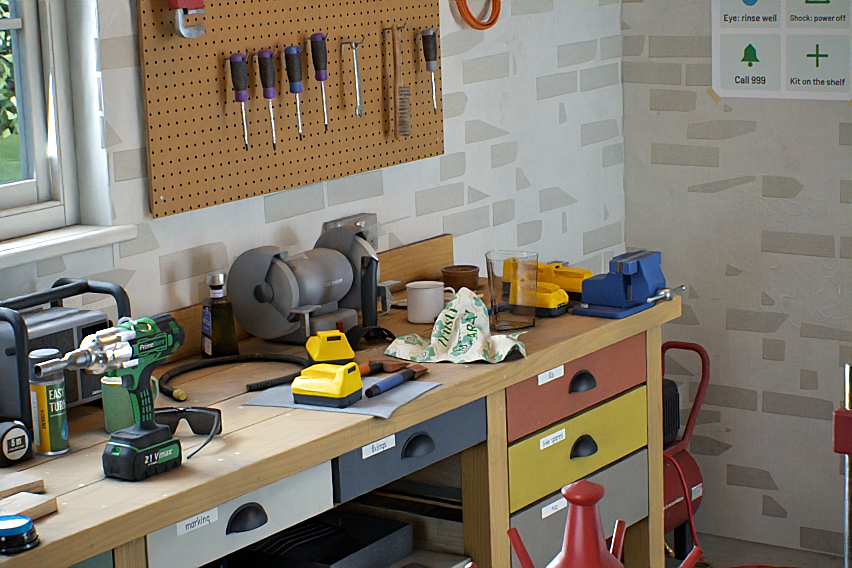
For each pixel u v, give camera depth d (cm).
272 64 411.0
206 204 405.3
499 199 501.2
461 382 374.7
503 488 397.7
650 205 550.1
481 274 497.1
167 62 392.2
